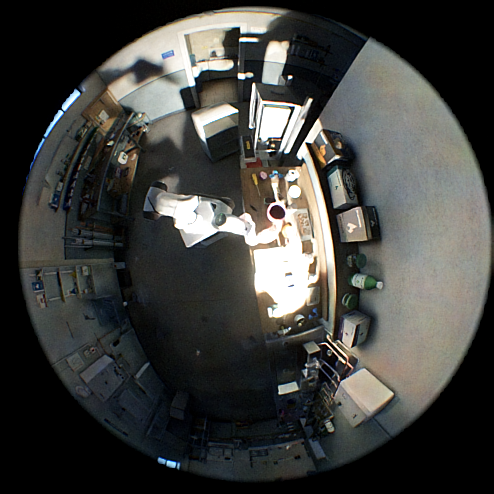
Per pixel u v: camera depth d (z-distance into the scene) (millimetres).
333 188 615
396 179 315
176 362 1715
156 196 522
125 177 1583
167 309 1776
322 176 649
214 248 1892
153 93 999
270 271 1043
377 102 187
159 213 538
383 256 471
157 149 1842
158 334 1722
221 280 1883
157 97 1163
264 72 1193
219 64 1378
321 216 1025
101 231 1305
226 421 1604
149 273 1772
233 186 1951
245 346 1866
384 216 438
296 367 1185
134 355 1282
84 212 833
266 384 1853
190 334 1791
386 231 440
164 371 1654
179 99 1500
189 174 1894
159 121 1850
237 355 1844
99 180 878
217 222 630
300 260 1091
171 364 1696
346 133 493
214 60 1166
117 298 1248
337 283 632
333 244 637
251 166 1618
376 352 403
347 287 638
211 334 1827
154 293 1765
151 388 1049
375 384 260
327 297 1020
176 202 529
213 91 2007
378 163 382
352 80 200
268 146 1136
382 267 478
